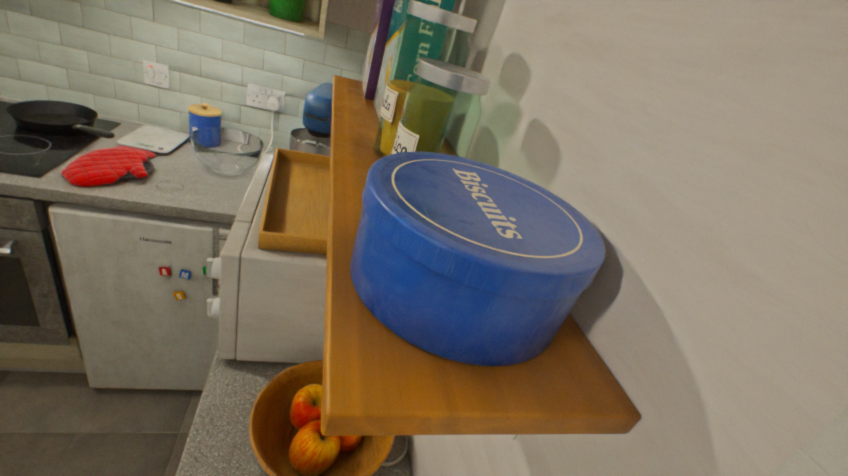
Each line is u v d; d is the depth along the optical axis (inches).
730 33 9.92
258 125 66.34
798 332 7.79
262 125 66.45
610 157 13.33
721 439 8.87
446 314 9.89
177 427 60.03
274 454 24.98
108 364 57.96
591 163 14.20
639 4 12.99
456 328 10.02
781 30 8.81
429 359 10.48
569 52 16.38
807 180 7.98
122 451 55.43
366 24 60.94
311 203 33.32
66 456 53.21
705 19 10.63
